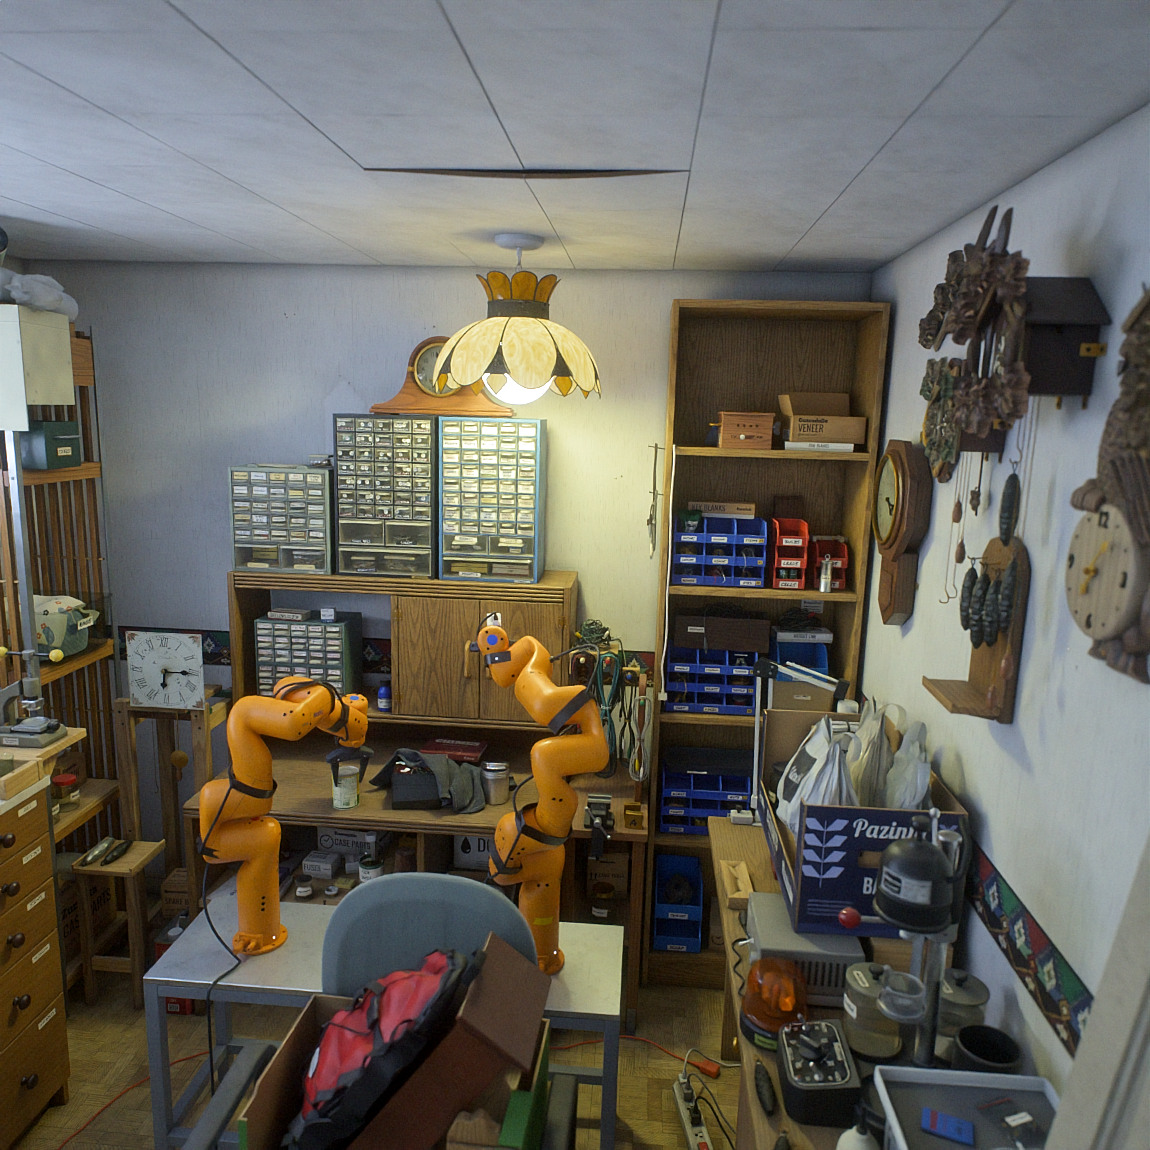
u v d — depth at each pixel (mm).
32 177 1806
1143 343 984
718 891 2123
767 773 2260
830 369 2742
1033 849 1468
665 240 2273
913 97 1214
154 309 2920
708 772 2761
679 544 2753
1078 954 1308
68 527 2741
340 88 1241
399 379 2897
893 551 2140
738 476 2825
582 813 2607
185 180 1795
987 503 1728
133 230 2354
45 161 1680
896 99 1224
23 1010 2116
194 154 1600
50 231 2403
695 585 2643
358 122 1391
